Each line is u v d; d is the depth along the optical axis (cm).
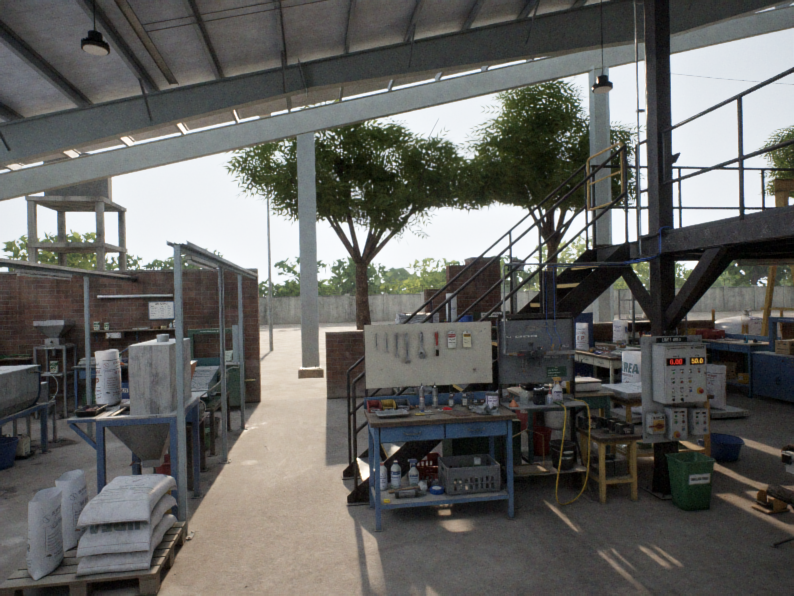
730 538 394.3
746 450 611.5
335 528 427.1
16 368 628.9
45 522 332.8
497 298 1066.6
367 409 464.7
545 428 559.3
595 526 419.9
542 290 497.4
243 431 756.2
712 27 1433.3
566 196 507.1
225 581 349.6
